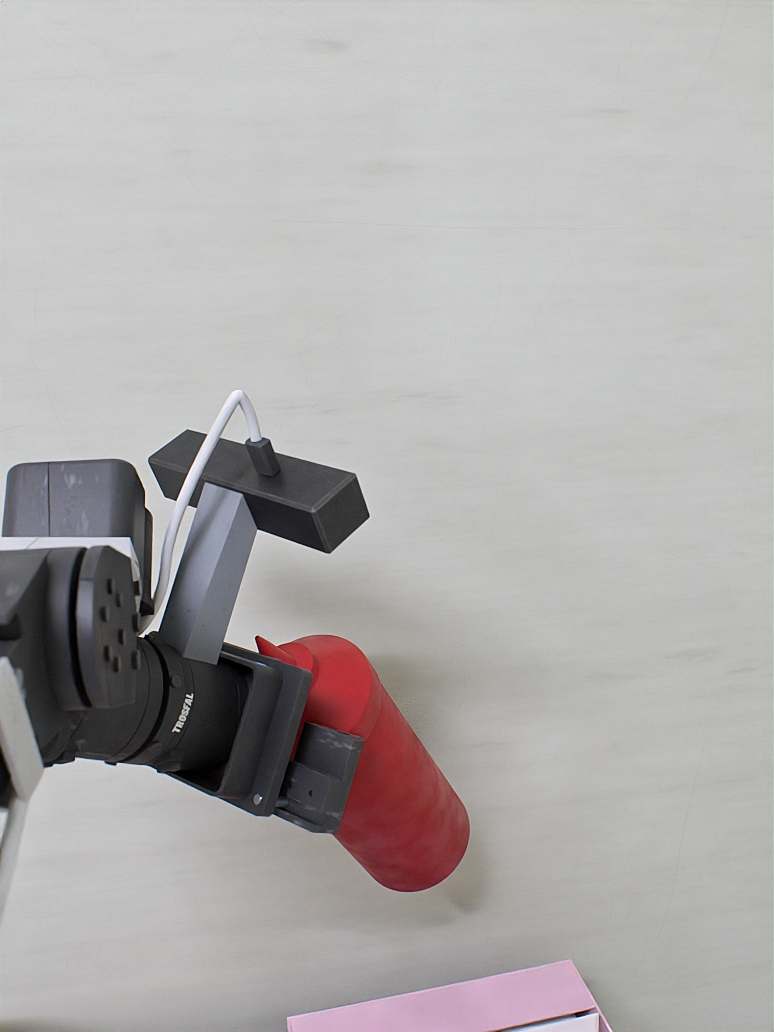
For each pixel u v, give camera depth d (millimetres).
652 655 703
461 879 733
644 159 600
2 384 576
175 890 695
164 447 496
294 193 573
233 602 457
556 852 740
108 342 580
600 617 687
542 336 622
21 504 404
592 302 621
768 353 651
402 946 742
